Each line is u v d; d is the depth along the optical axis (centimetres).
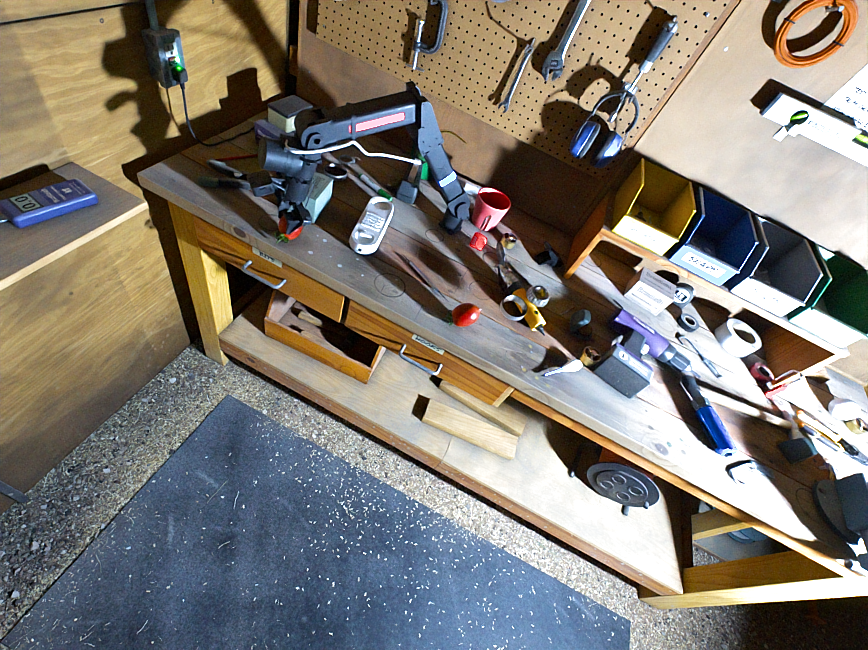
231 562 132.5
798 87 93.4
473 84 118.0
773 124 99.4
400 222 118.6
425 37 114.9
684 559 153.6
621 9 94.8
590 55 102.8
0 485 114.3
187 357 169.6
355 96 136.9
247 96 131.1
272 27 126.3
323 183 107.1
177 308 152.3
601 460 150.5
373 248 105.2
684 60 96.4
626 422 96.8
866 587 101.8
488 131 127.3
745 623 167.8
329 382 154.6
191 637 119.2
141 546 128.6
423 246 114.9
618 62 101.5
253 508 143.4
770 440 106.7
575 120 113.8
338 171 125.2
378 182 127.5
